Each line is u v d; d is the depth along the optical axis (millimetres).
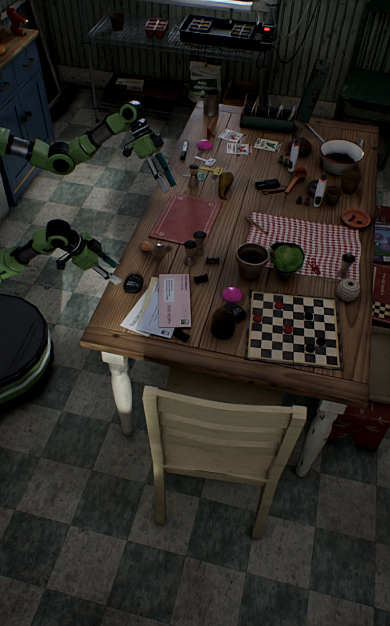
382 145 3811
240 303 1780
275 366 1615
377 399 1871
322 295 1814
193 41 3431
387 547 1994
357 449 2254
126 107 1702
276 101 4000
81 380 2452
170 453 1736
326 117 3997
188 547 1979
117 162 3604
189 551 1970
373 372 1968
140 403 2379
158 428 1456
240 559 1956
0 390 2183
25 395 2280
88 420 2317
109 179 3476
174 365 1634
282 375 1594
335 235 2016
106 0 3677
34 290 2816
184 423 1413
